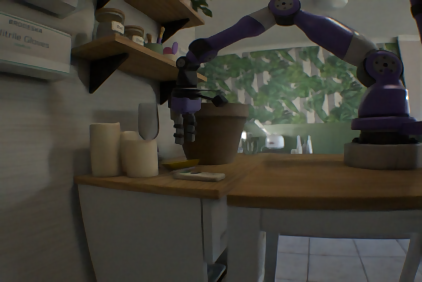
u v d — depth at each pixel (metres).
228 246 0.243
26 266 0.409
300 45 3.468
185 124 0.691
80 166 0.588
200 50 0.479
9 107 0.412
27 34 0.369
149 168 0.526
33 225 0.447
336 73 3.316
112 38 0.481
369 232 0.199
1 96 0.394
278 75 3.646
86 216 0.542
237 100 3.914
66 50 0.460
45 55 0.414
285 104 3.635
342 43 0.376
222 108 0.656
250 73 3.808
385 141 0.349
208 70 4.072
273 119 3.717
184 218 0.437
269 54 3.673
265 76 3.722
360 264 1.186
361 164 0.361
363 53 0.361
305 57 3.470
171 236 0.451
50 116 0.507
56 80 0.516
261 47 3.680
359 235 1.582
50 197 0.498
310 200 0.215
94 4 0.597
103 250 0.530
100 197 0.517
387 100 0.342
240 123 0.712
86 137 0.610
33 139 0.466
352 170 0.342
